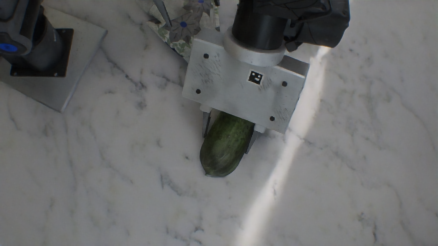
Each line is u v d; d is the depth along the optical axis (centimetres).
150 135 58.7
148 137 58.6
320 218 56.1
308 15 40.3
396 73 60.7
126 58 61.2
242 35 43.5
